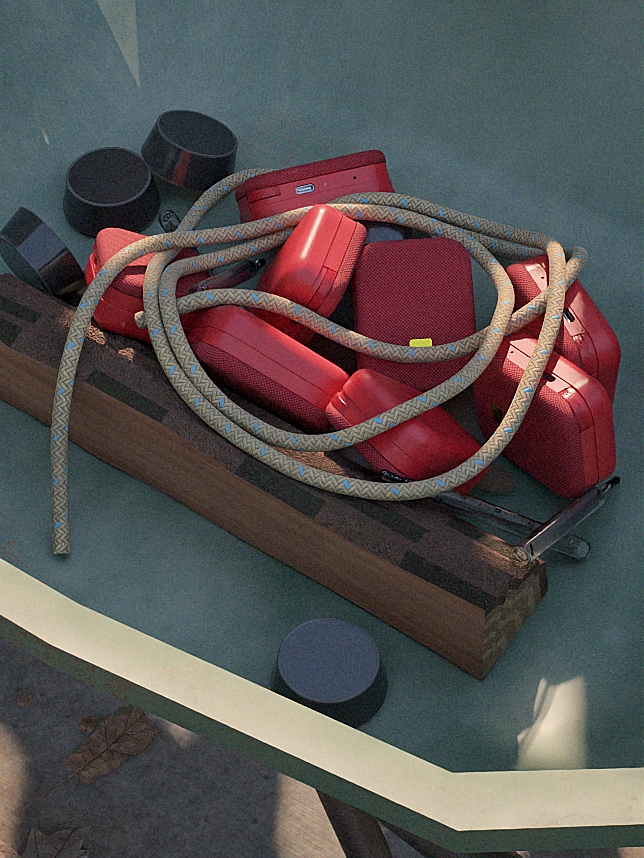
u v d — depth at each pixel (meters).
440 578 0.978
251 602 1.046
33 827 1.348
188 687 0.739
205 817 1.352
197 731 0.741
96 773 1.369
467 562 0.986
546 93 1.197
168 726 1.395
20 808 1.357
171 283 1.069
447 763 0.981
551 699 1.009
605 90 1.178
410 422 1.014
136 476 1.091
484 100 1.218
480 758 0.983
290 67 1.267
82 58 1.251
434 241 1.102
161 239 1.105
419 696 1.011
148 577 1.056
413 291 1.099
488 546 1.011
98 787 1.366
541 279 1.092
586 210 1.205
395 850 1.336
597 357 1.066
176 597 1.048
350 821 1.031
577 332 1.069
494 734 0.995
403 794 0.714
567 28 1.177
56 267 1.132
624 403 1.125
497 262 1.105
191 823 1.349
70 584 1.050
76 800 1.360
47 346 1.066
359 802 0.723
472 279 1.183
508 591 0.983
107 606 1.041
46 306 1.097
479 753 0.986
